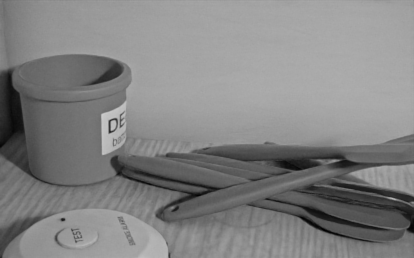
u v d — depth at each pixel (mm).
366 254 673
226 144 872
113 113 765
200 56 863
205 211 706
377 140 875
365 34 832
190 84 876
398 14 821
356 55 842
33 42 880
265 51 852
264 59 855
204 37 854
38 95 735
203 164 773
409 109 857
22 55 887
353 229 696
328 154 716
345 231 694
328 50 843
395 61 839
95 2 854
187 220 720
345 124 872
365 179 800
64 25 868
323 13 829
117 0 851
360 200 704
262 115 880
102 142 767
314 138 883
